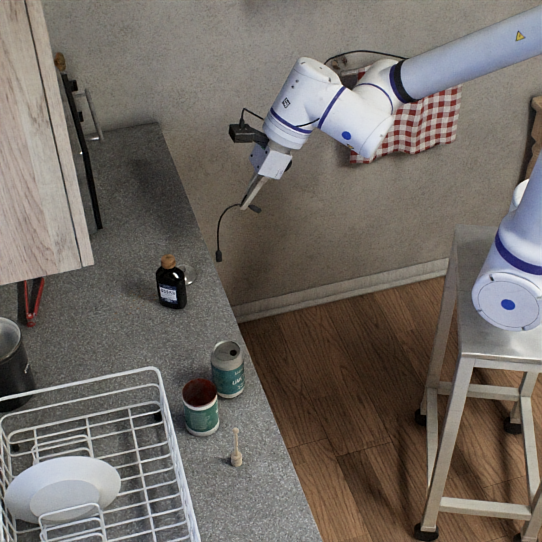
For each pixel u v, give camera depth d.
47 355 1.902
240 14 2.389
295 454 2.791
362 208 3.030
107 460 1.708
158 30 2.348
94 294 2.035
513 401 2.936
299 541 1.582
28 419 1.780
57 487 1.477
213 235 2.906
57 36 2.274
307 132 1.821
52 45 2.286
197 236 2.177
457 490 2.693
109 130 2.508
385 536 2.584
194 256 2.125
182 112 2.545
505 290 1.783
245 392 1.826
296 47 2.513
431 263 3.329
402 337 3.145
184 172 2.694
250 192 1.916
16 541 1.560
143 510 1.629
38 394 1.826
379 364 3.055
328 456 2.785
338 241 3.105
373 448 2.805
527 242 1.713
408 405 2.927
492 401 2.936
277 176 1.884
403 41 2.610
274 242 3.013
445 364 3.053
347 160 2.861
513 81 2.846
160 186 2.321
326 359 3.074
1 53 1.062
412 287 3.326
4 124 1.128
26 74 1.091
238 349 1.755
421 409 2.804
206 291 2.039
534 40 1.607
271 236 2.990
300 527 1.602
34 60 1.081
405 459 2.775
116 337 1.938
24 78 1.094
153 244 2.157
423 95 1.806
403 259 3.275
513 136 3.015
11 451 1.725
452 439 2.203
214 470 1.690
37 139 1.158
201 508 1.631
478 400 2.940
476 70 1.704
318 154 2.807
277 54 2.510
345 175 2.903
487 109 2.895
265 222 2.937
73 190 1.232
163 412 1.721
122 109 2.478
